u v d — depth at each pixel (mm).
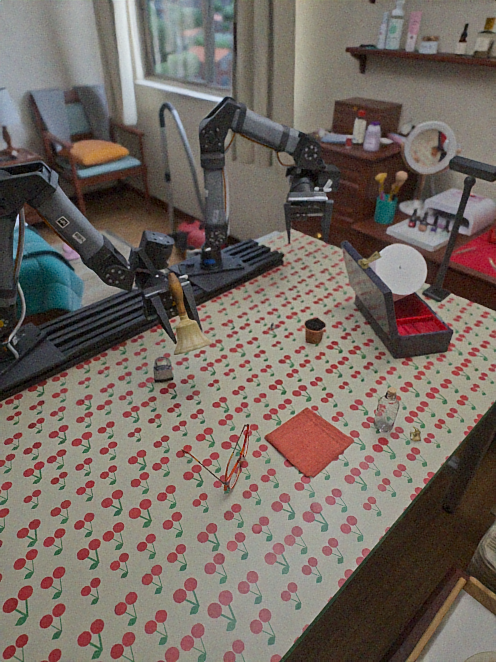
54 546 709
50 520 745
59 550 704
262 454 854
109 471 822
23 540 717
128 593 654
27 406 951
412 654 798
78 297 2154
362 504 770
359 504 770
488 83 1696
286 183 2690
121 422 916
